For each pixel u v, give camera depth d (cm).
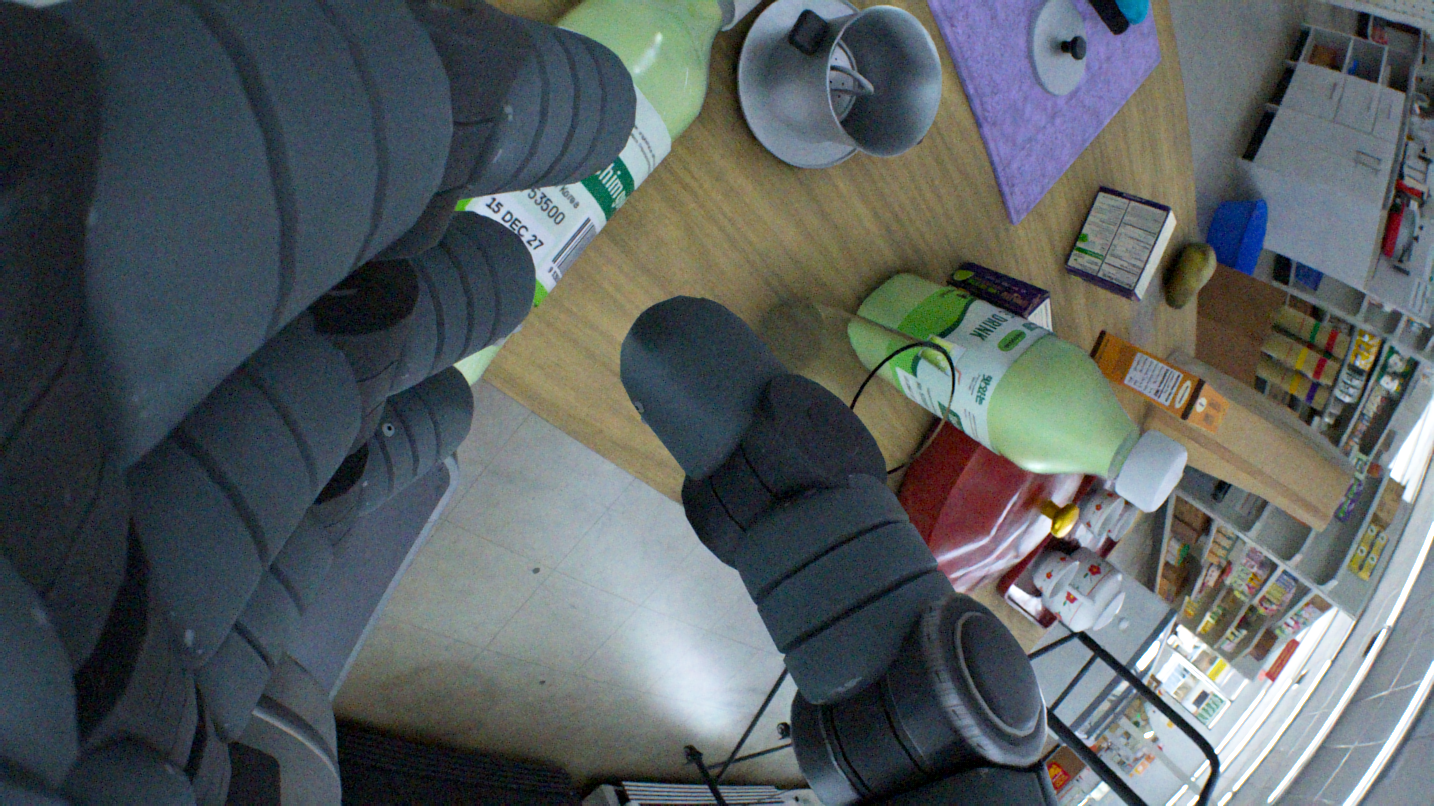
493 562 120.8
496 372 26.7
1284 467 54.1
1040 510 47.5
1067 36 31.6
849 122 27.6
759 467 10.4
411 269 7.2
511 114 5.6
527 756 161.1
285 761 36.4
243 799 29.2
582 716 163.2
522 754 159.5
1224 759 750.9
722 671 186.2
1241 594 427.6
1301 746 408.8
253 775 31.8
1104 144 40.7
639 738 184.5
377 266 6.8
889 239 34.4
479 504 112.4
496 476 111.4
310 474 5.5
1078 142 38.3
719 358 11.1
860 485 10.2
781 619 9.7
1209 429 54.0
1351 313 287.8
